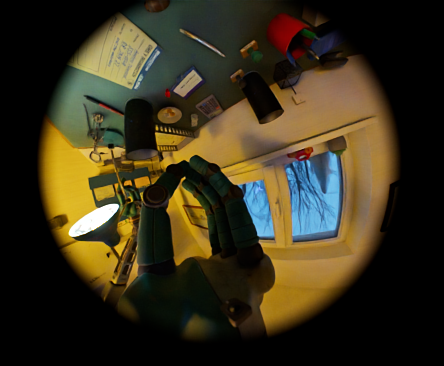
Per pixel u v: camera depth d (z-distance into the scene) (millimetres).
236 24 64
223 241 85
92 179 280
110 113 143
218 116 467
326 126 201
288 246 409
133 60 73
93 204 264
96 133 114
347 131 129
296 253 339
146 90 158
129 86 118
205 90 253
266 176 457
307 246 326
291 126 287
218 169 135
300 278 250
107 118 148
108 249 204
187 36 75
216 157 520
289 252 376
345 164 210
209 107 346
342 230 194
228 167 427
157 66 113
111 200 376
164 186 95
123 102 145
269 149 358
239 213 87
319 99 191
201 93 262
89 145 163
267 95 198
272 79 244
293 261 303
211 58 141
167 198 86
